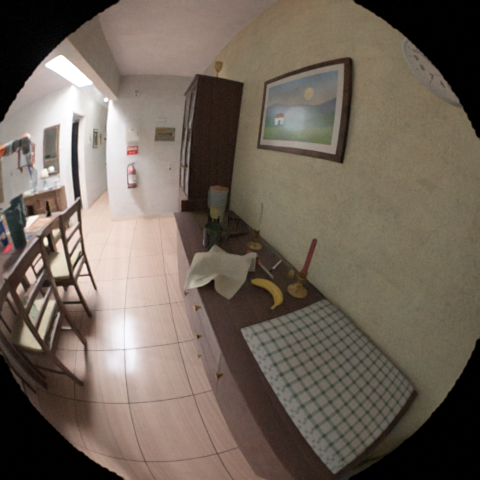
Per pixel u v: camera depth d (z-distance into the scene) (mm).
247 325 546
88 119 2673
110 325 1218
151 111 2411
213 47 1390
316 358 421
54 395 461
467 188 173
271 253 944
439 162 247
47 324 607
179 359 1116
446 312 239
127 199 2921
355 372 365
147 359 1055
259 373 401
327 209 667
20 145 623
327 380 355
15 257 586
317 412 277
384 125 381
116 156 2513
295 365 403
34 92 797
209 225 943
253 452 359
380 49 243
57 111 1556
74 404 515
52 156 1880
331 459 146
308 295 697
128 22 584
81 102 2076
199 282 679
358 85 408
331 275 669
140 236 2612
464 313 171
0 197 1344
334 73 459
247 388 361
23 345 385
